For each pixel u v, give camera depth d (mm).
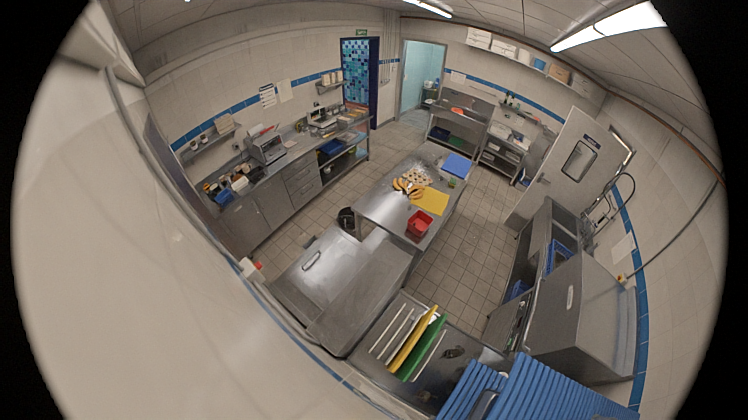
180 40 757
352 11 1937
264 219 2227
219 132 1624
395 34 2876
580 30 376
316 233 2633
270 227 2378
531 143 2916
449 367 977
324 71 2399
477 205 2978
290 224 2716
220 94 1498
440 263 2387
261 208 2109
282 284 1187
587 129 1150
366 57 4005
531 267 2094
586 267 750
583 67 1288
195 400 60
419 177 1950
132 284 76
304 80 2255
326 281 1180
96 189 63
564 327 671
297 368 290
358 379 696
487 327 1721
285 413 127
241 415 82
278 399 144
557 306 835
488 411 476
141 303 76
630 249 722
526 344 925
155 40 541
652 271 410
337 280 1186
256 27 1273
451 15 2067
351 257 1280
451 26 2304
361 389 512
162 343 72
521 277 2023
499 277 2247
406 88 4331
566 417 234
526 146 2771
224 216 1724
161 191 307
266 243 2525
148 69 676
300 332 647
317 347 737
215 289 273
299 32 1692
